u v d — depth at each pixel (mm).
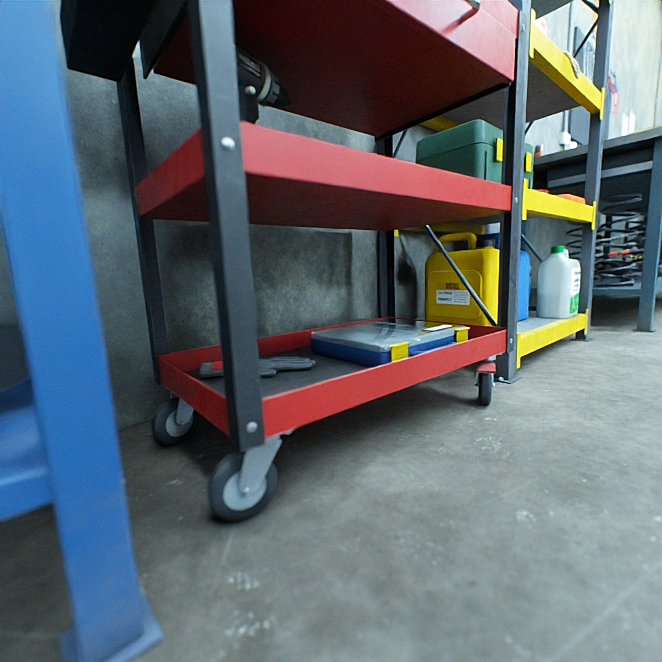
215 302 983
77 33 521
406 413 875
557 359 1297
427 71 738
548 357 1329
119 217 817
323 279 1227
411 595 391
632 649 330
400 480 601
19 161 265
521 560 431
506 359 1068
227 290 423
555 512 510
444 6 617
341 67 710
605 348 1426
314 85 774
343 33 609
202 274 952
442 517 509
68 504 304
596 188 1475
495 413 853
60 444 296
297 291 1160
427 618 365
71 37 532
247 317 443
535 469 617
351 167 530
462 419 828
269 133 443
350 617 369
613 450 668
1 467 302
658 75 4381
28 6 261
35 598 409
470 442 720
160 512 547
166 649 347
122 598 339
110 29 515
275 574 426
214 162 401
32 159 269
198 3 379
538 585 397
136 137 714
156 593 408
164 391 916
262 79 626
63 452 298
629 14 3346
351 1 538
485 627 354
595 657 324
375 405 935
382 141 1139
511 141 856
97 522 319
